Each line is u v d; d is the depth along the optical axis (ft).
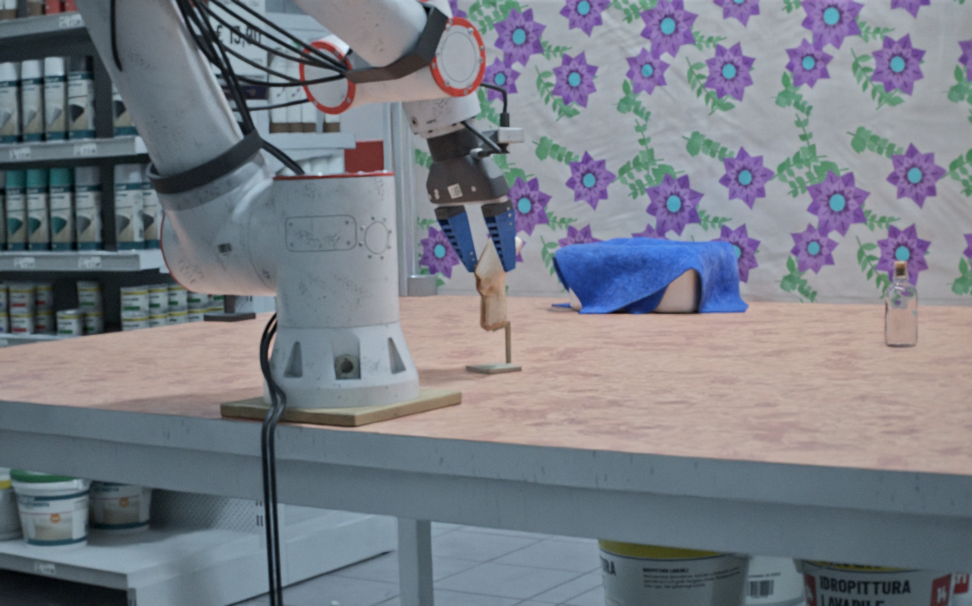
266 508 5.108
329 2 5.265
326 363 5.229
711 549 4.442
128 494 13.897
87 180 13.006
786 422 4.905
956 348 6.559
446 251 10.047
